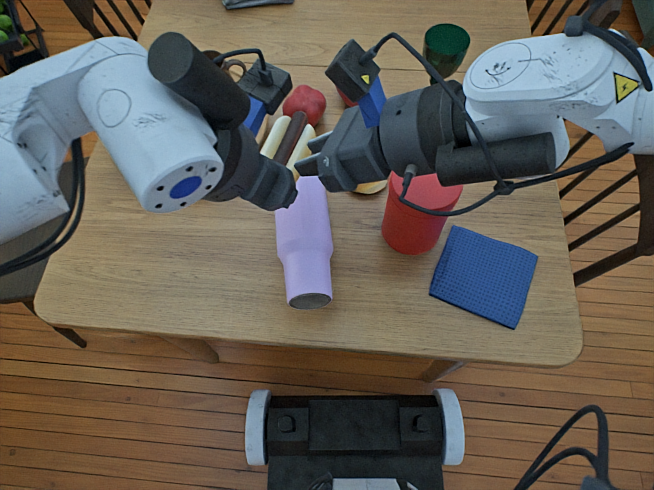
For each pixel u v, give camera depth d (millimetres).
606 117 303
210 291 711
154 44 283
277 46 959
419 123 402
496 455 1261
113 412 1342
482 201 381
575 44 315
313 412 1147
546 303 686
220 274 723
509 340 662
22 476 1271
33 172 274
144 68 304
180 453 1286
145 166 280
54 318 698
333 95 891
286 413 1128
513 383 1347
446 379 1357
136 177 285
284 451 1112
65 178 1185
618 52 300
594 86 298
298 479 1099
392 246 732
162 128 286
